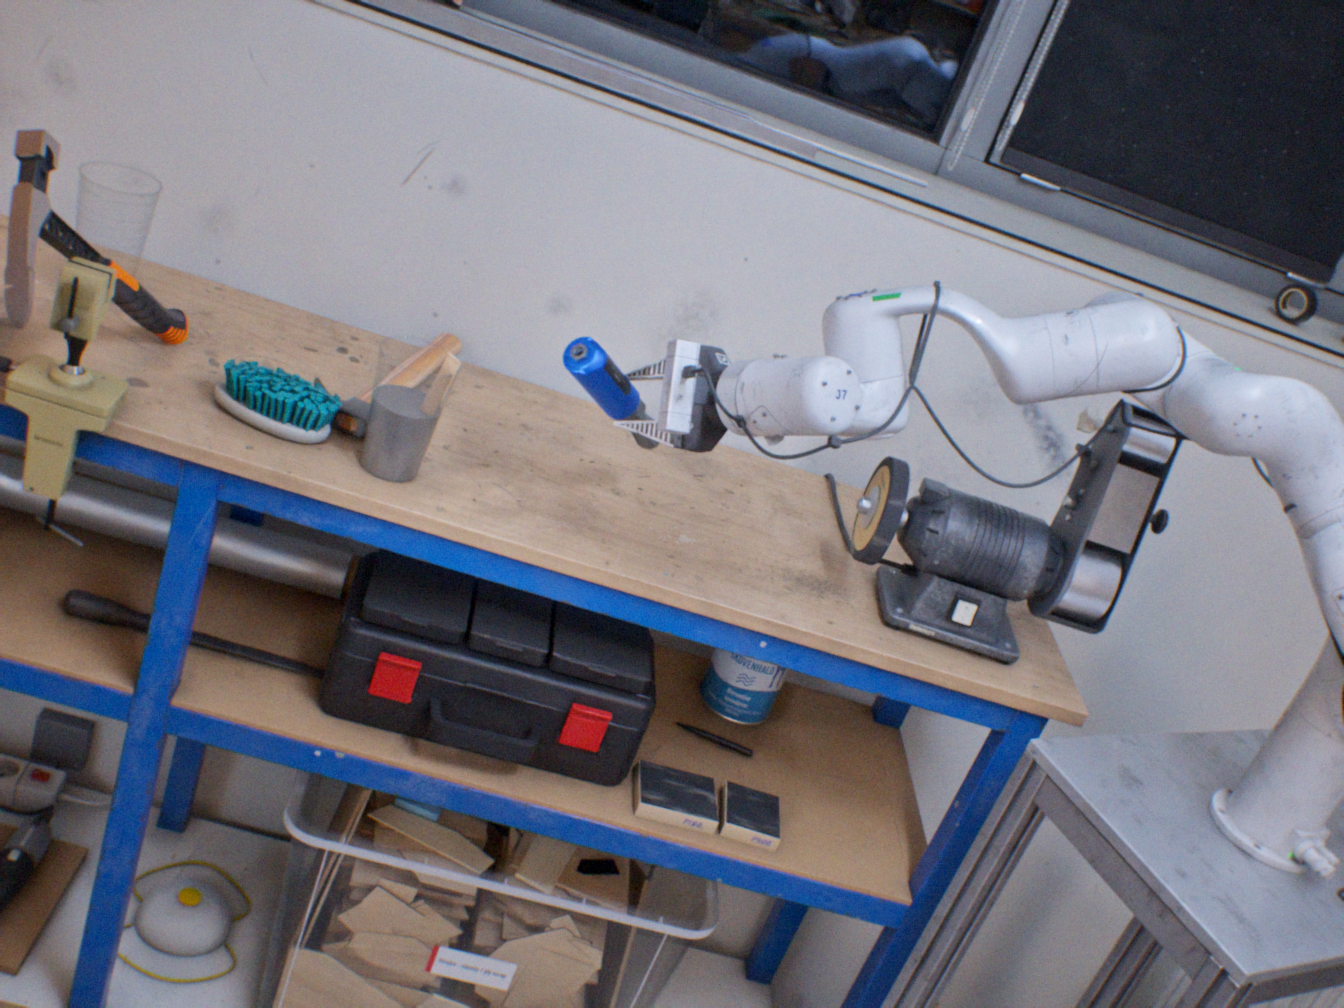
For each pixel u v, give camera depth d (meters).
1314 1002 2.364
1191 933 1.403
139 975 1.947
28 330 1.575
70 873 2.035
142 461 1.505
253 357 1.706
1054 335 1.378
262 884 2.165
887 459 1.664
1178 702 2.226
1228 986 1.360
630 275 1.911
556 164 1.845
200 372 1.628
